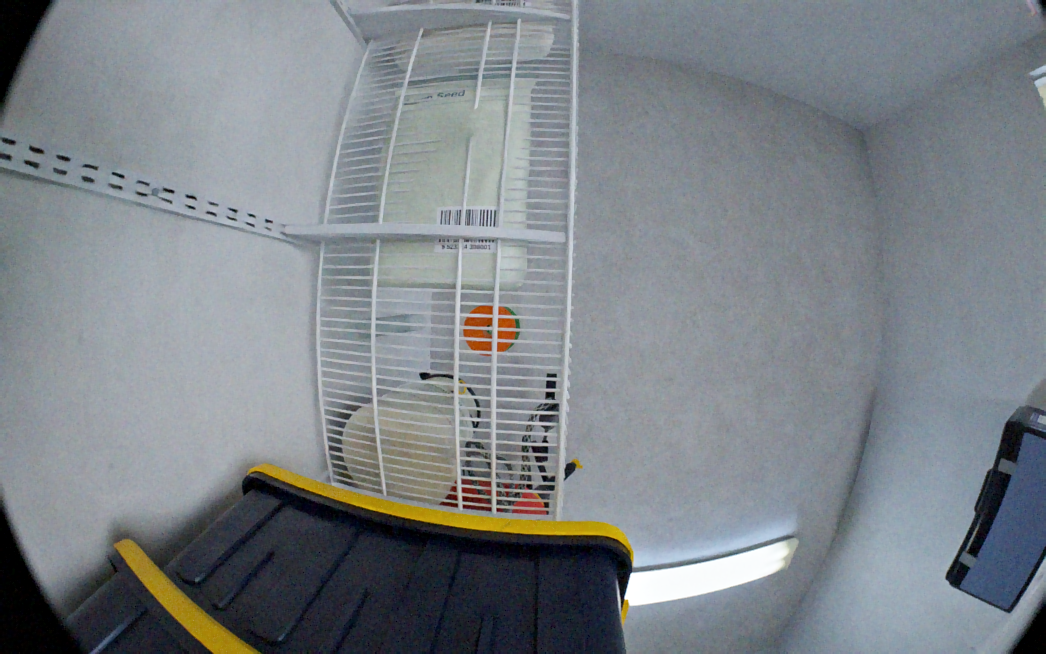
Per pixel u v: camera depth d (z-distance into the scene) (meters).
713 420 1.024
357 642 0.106
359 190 0.546
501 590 0.178
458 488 0.419
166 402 0.162
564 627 0.143
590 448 1.024
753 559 0.960
